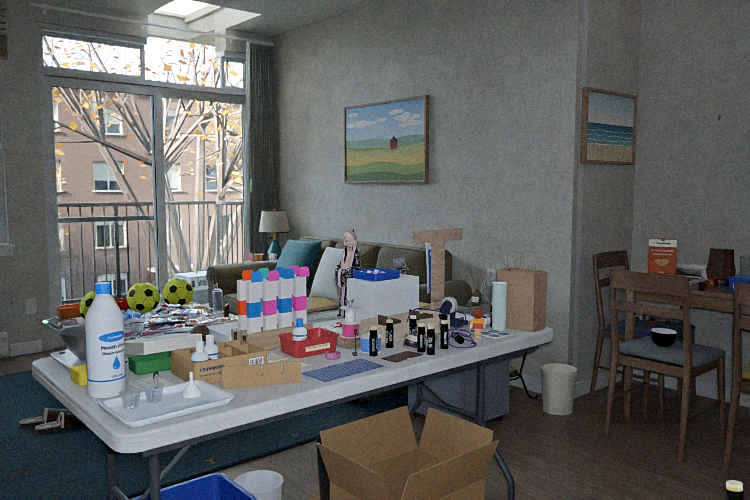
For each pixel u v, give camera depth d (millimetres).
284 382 1627
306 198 5607
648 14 3917
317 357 1880
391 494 2328
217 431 1419
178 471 2770
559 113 3643
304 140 5576
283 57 5745
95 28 4888
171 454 2957
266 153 5789
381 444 2306
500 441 3128
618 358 3152
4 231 4656
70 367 1711
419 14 4431
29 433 3206
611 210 3895
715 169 3678
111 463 1798
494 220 4045
